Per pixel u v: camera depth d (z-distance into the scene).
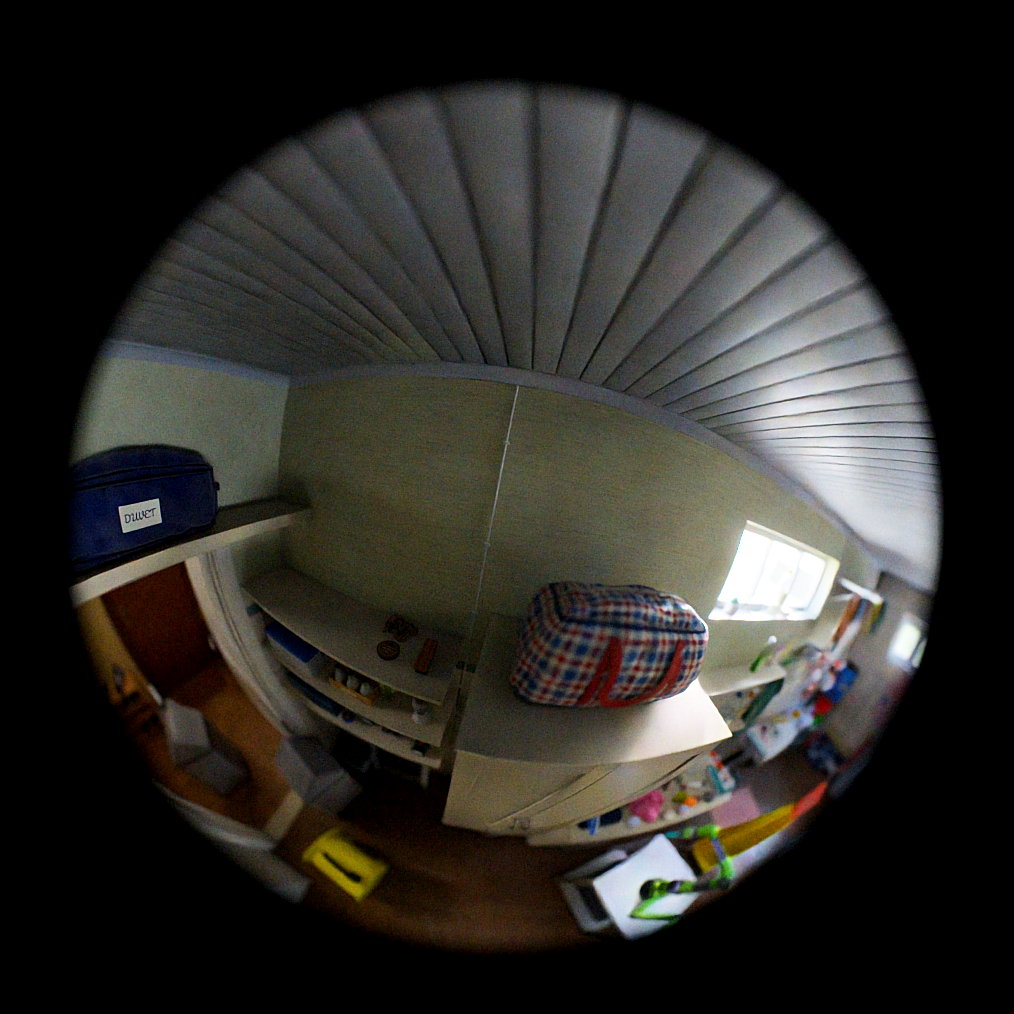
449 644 0.694
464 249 0.153
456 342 0.416
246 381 0.421
